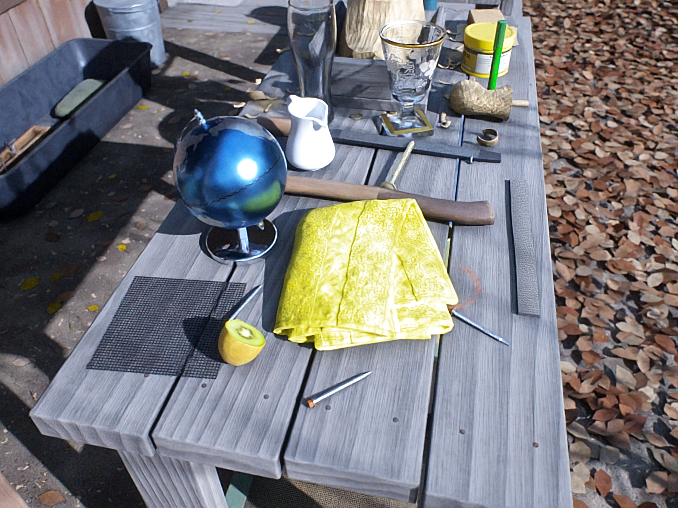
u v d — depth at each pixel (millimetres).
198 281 632
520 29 1154
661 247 2000
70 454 1353
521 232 677
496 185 756
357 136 833
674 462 1382
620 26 3915
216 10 3567
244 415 505
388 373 536
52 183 2155
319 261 600
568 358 1595
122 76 2470
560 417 498
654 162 2434
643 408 1494
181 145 583
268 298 611
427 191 749
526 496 447
